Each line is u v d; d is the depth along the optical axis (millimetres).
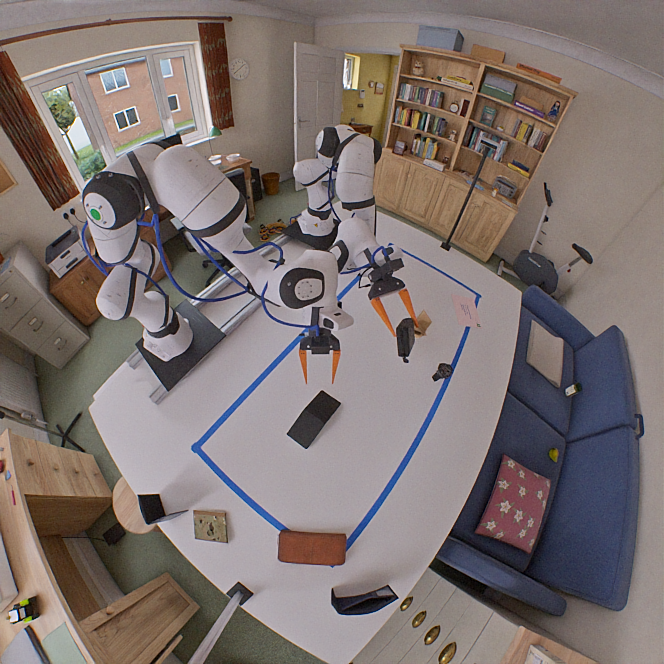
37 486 496
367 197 611
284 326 909
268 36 1380
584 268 1685
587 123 844
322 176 891
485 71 1068
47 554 453
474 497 793
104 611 323
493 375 818
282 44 1550
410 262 1150
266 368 813
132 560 793
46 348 1236
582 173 1162
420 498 588
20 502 366
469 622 378
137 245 436
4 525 292
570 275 1876
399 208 2659
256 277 535
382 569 469
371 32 1360
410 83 1655
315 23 1482
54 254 1169
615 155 820
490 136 1485
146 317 590
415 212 2559
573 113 878
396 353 862
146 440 638
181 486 575
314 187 934
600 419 730
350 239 625
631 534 279
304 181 901
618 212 1072
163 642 365
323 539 507
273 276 488
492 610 359
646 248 794
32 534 323
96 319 1752
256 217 2619
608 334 924
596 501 486
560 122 922
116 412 674
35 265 1106
